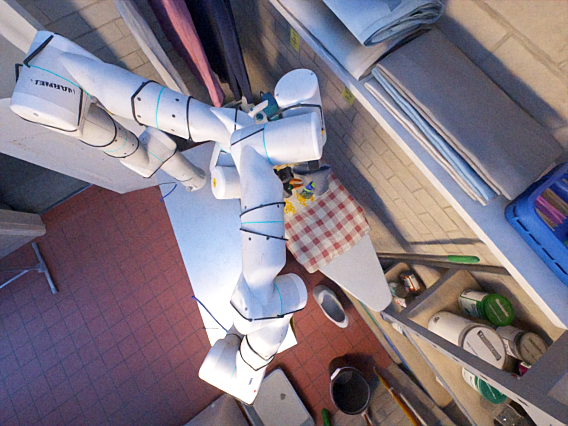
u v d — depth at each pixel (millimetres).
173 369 1536
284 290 442
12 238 1584
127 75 400
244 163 411
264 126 406
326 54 467
